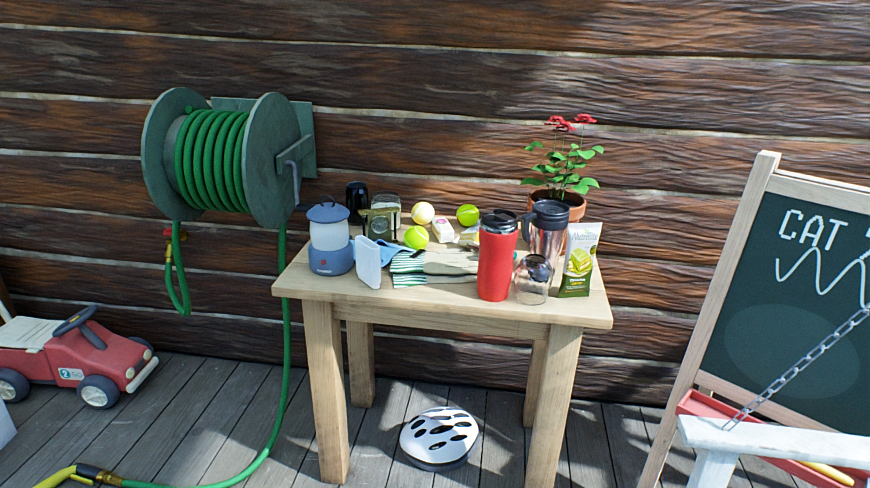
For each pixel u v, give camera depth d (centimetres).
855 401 114.2
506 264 115.5
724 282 127.7
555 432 138.1
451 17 143.0
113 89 165.5
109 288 202.0
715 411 130.2
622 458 171.2
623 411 190.4
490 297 119.1
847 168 146.9
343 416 151.5
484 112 153.5
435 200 167.9
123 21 155.8
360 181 154.6
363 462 166.9
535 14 140.1
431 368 198.2
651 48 140.0
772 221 120.5
